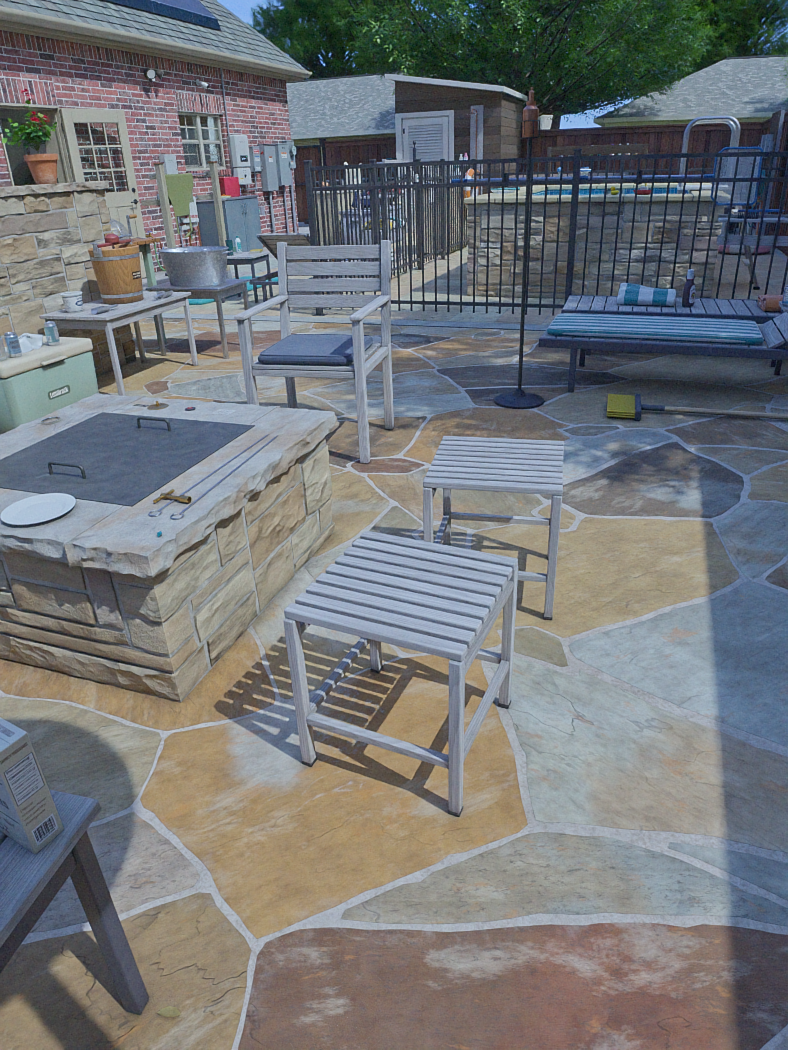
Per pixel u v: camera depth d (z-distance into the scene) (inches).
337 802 58.63
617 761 61.40
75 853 36.41
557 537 75.74
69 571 66.87
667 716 66.08
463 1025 42.66
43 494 72.07
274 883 52.01
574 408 148.58
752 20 1348.33
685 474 116.03
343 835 55.65
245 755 63.76
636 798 57.72
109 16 327.24
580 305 189.91
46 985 45.52
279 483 84.30
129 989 42.28
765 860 51.88
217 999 44.56
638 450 126.44
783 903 48.83
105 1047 42.05
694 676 70.99
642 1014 42.71
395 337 215.99
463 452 83.63
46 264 167.65
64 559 64.64
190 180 317.90
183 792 60.10
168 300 177.83
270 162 477.67
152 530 64.93
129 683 71.63
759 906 48.64
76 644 71.47
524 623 80.41
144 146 367.75
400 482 117.30
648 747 62.70
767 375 166.04
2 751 31.16
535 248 261.24
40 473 78.40
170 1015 43.50
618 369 174.70
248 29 463.23
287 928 48.90
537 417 144.22
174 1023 43.27
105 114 329.24
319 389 168.35
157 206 383.97
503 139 507.58
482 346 201.29
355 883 51.79
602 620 80.32
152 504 70.06
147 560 61.09
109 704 70.56
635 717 66.16
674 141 536.51
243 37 445.37
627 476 116.16
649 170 394.44
